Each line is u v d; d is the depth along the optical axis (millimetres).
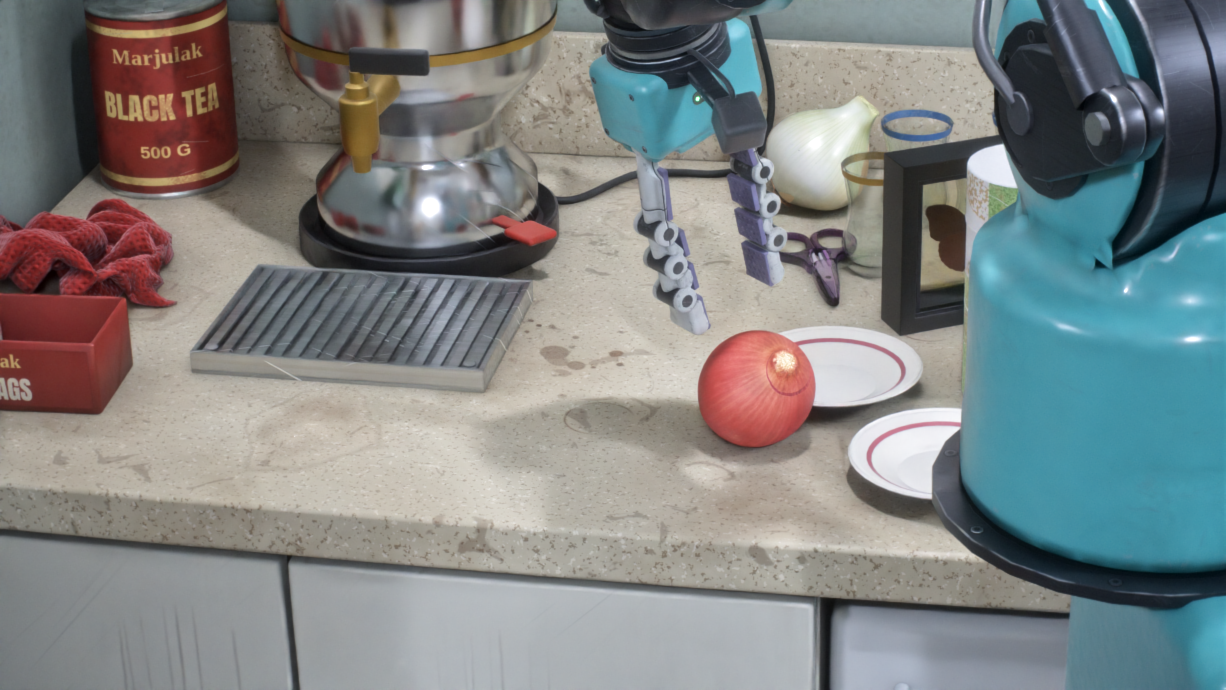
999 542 931
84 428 1595
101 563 1541
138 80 1916
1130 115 805
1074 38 821
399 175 1788
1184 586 897
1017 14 899
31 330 1677
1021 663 1463
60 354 1598
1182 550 897
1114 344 875
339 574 1509
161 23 1900
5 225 1826
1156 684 909
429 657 1520
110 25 1905
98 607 1554
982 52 893
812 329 1665
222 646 1547
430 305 1725
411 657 1523
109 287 1759
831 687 1500
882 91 1948
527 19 1743
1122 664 950
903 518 1465
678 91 1392
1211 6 855
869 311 1732
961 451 966
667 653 1487
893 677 1483
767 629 1468
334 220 1810
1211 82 847
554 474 1526
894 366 1624
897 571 1435
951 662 1472
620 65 1395
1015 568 917
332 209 1808
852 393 1606
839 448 1548
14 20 1868
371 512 1489
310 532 1499
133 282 1758
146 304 1761
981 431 938
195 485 1522
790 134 1867
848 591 1446
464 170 1794
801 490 1500
